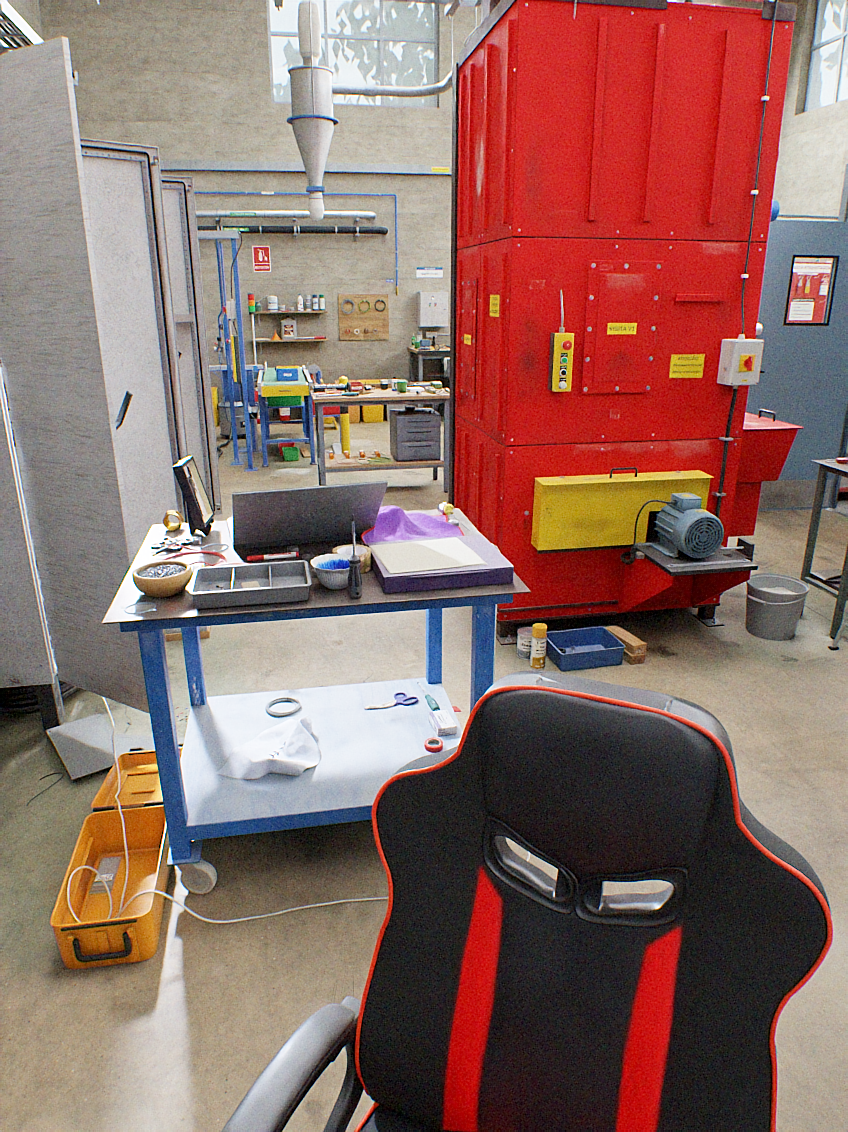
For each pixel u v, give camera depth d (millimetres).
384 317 9625
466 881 944
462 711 2954
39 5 7884
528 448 3273
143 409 3586
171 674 3248
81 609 2559
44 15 7923
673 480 3349
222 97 8498
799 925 780
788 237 4960
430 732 2376
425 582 1838
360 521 2171
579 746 834
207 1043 1627
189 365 4485
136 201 3327
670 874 846
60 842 2239
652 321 3174
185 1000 1729
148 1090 1524
